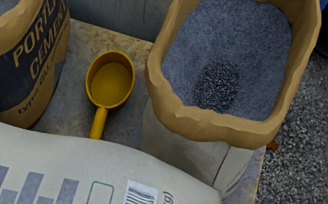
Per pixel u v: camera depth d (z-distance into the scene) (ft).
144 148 2.713
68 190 1.946
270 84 2.656
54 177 1.980
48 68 3.021
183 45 2.732
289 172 4.988
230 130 2.097
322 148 5.151
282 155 5.071
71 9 4.139
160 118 2.162
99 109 3.205
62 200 1.915
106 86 3.420
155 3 3.795
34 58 2.736
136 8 3.904
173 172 2.124
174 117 2.092
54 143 2.125
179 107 2.088
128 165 2.078
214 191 2.154
